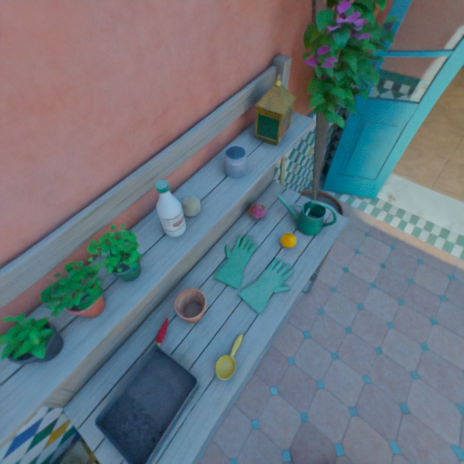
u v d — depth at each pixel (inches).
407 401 69.85
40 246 26.52
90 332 29.11
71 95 23.22
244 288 49.09
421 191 105.10
